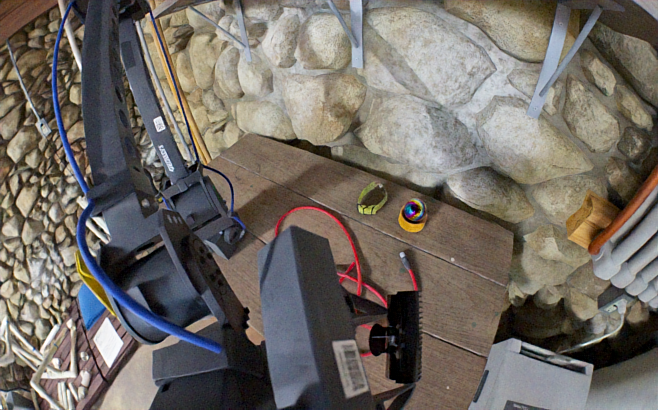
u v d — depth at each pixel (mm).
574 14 140
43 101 561
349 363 72
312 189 580
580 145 291
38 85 475
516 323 731
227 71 677
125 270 106
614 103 189
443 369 287
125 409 585
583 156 288
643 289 144
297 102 597
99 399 558
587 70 189
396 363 165
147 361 835
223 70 673
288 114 751
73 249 968
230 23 559
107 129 107
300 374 65
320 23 418
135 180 116
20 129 458
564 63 161
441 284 392
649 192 117
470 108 417
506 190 437
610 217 236
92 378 591
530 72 275
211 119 966
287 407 56
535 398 286
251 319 369
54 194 796
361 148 675
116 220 105
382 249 455
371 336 172
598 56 169
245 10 452
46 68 493
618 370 207
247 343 107
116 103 115
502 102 340
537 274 487
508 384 339
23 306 500
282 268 94
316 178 607
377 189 534
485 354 289
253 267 442
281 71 632
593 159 281
